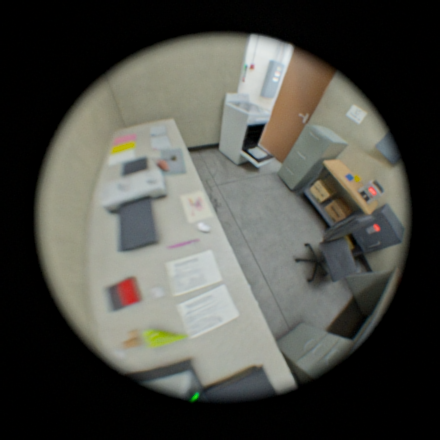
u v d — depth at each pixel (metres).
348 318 1.072
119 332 0.312
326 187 1.599
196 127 1.879
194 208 0.610
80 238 0.421
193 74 1.147
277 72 2.196
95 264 0.415
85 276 0.379
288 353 0.720
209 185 1.870
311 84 1.168
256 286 1.248
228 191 1.852
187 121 1.727
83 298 0.322
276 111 1.939
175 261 0.477
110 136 0.906
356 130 1.095
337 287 1.284
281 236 1.579
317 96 1.204
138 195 0.522
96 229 0.490
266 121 1.661
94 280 0.384
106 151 0.789
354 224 0.759
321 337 0.701
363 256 1.462
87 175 0.552
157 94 1.208
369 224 1.077
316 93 1.190
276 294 1.219
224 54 1.006
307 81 1.186
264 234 1.567
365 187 1.036
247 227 1.590
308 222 1.745
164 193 0.591
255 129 1.816
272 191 1.964
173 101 1.376
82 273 0.369
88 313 0.310
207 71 1.162
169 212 0.584
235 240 1.486
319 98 1.197
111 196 0.482
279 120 1.984
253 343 0.356
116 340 0.294
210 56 0.994
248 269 1.332
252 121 1.471
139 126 1.018
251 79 2.390
